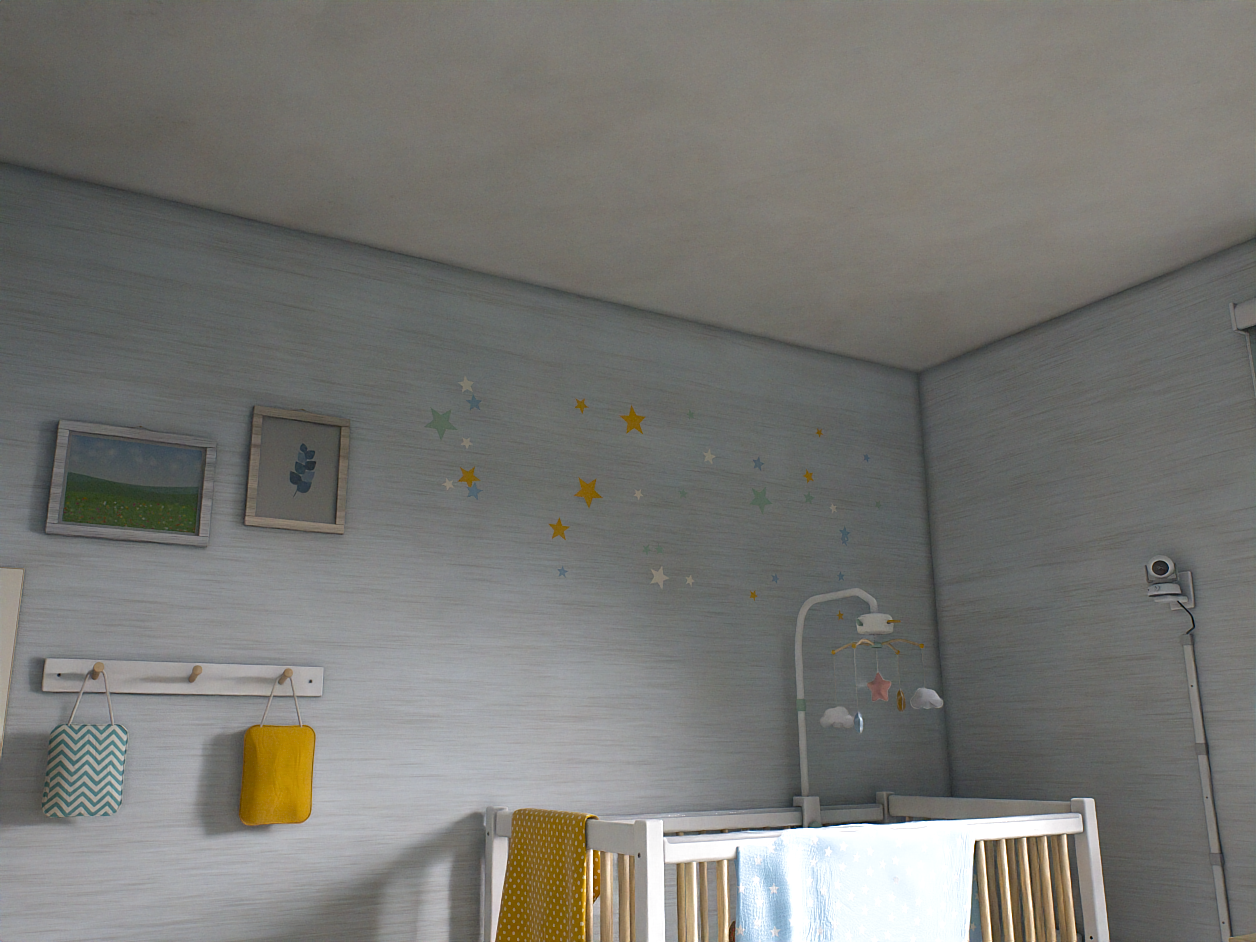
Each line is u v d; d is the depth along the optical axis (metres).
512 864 2.522
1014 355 3.573
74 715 2.314
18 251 2.459
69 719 2.266
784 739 3.276
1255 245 2.910
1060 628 3.295
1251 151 2.489
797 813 3.162
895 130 2.395
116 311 2.542
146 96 2.241
